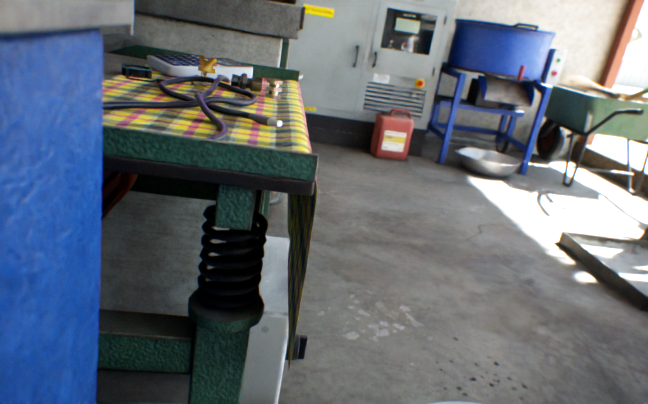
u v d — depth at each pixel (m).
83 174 0.261
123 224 1.123
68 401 0.287
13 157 0.190
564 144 4.668
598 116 3.517
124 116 0.514
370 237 2.251
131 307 1.192
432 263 2.098
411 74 3.650
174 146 0.395
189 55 0.938
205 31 1.002
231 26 0.993
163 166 0.400
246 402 0.701
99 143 0.279
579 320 1.848
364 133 3.773
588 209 3.217
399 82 3.666
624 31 4.272
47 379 0.251
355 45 3.556
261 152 0.402
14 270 0.202
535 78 3.626
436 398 1.329
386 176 3.211
